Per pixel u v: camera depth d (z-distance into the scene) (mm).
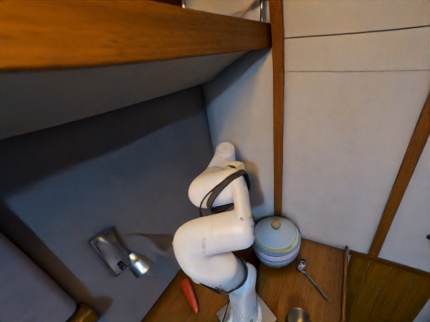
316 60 672
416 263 924
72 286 550
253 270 646
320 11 589
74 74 297
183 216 920
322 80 701
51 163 465
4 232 423
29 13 184
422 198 769
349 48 620
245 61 769
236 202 443
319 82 707
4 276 404
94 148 538
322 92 720
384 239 902
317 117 770
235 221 416
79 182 520
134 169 655
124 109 594
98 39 230
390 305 1119
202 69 628
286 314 765
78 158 509
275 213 1086
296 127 823
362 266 1056
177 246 415
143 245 738
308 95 743
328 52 646
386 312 1160
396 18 545
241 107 873
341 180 862
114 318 682
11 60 179
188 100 830
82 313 543
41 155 449
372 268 1036
